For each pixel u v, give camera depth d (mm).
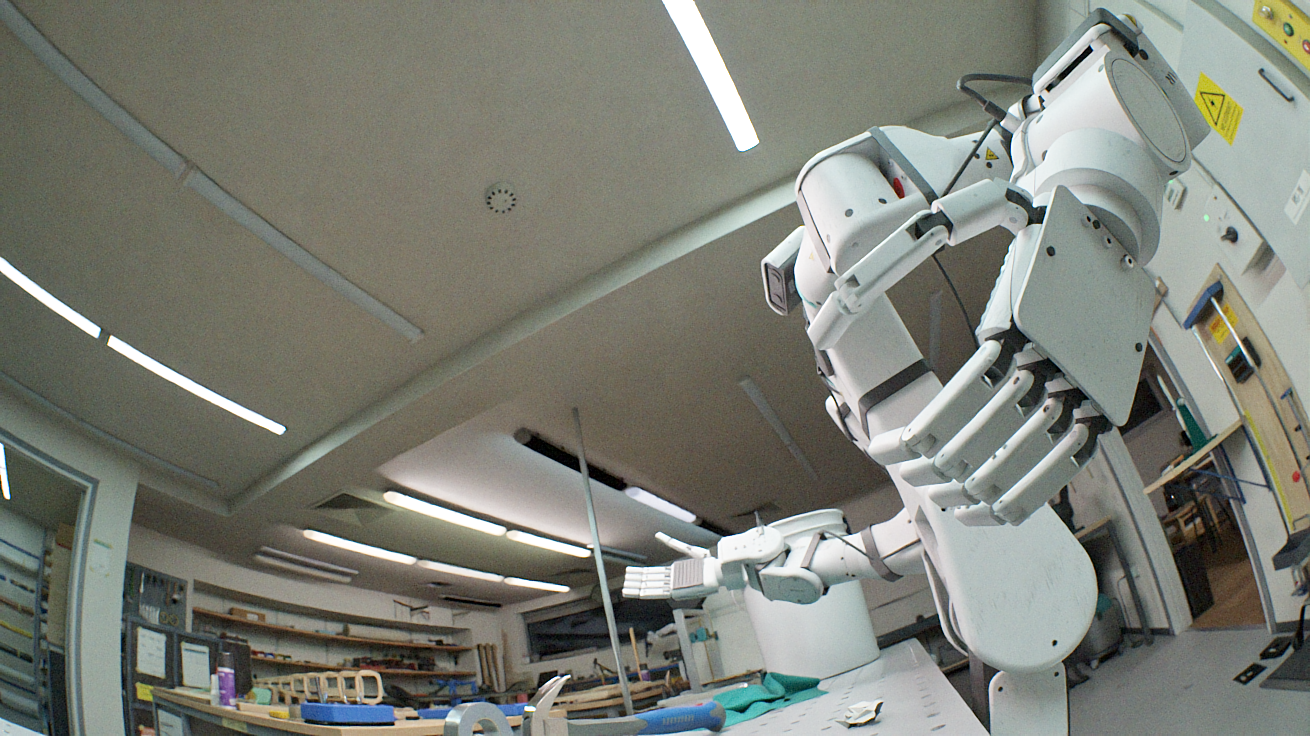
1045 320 161
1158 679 1232
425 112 1308
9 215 749
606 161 1622
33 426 1471
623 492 4070
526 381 2305
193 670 2028
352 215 1518
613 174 1672
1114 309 165
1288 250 549
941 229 188
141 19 664
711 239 1838
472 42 1173
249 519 2942
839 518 1154
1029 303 162
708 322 2472
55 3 395
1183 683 1025
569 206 1742
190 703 876
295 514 3309
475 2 1079
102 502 1879
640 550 5733
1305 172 404
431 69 1203
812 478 4805
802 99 1548
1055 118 209
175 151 1046
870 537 729
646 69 1372
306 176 1337
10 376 1247
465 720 527
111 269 1233
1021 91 1506
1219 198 778
